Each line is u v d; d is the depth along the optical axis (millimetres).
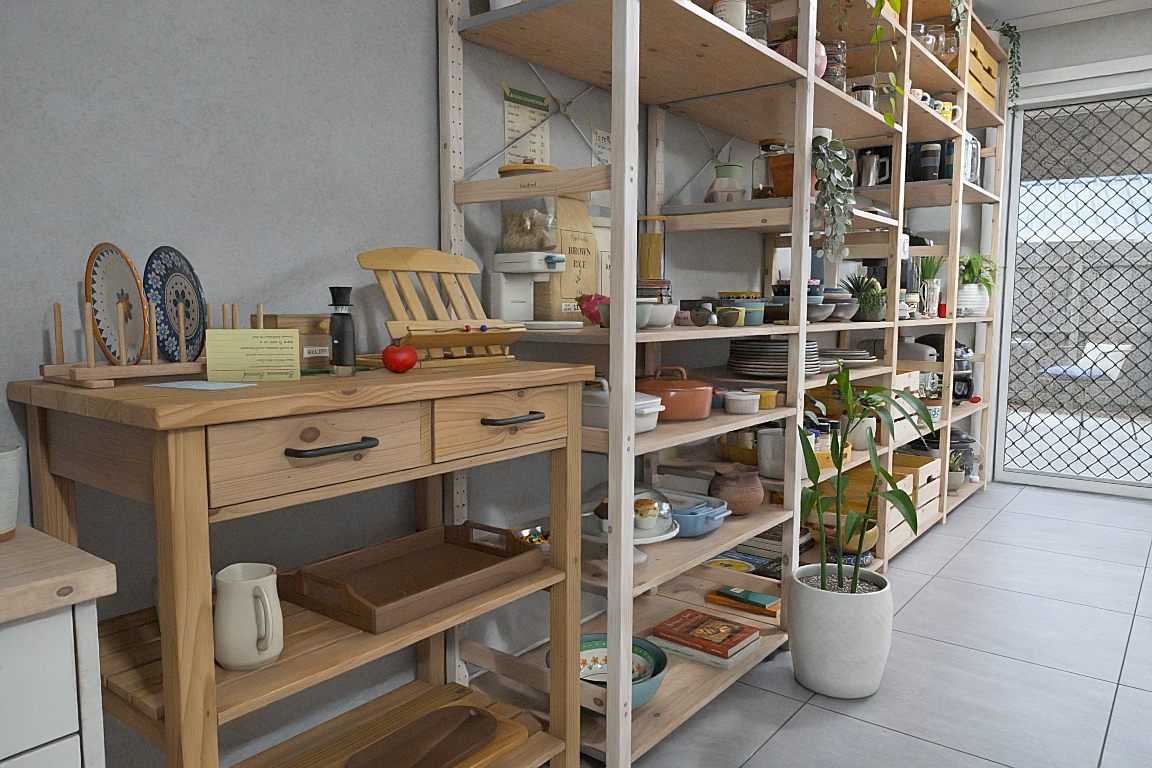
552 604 1570
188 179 1381
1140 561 3119
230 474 988
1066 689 2073
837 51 2563
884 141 3596
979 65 3669
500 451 1376
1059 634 2420
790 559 2273
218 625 1112
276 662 1144
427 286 1557
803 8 2132
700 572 2469
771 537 2981
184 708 963
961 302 4115
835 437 2038
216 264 1430
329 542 1656
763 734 1849
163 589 963
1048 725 1894
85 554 756
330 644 1213
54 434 1158
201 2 1379
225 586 1106
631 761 1663
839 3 2475
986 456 4286
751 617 2399
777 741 1820
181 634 954
